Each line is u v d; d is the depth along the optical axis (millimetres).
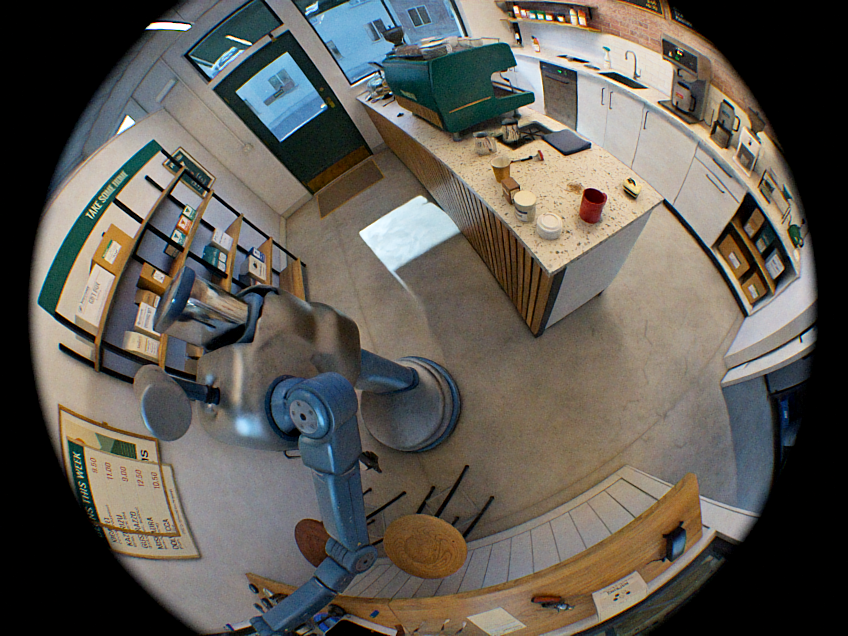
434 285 1859
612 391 1170
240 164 2136
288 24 963
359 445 464
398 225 2226
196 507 544
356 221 2470
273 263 2424
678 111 627
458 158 1011
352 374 686
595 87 1173
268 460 1190
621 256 945
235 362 397
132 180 683
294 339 526
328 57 1554
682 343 1039
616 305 1334
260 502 922
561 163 815
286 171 2559
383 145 2851
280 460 1278
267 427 386
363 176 2797
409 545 634
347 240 2401
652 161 1189
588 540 548
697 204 940
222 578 330
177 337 387
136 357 503
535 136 980
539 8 973
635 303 1280
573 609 182
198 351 919
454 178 1122
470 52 618
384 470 1466
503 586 313
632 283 1329
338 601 360
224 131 1676
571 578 251
